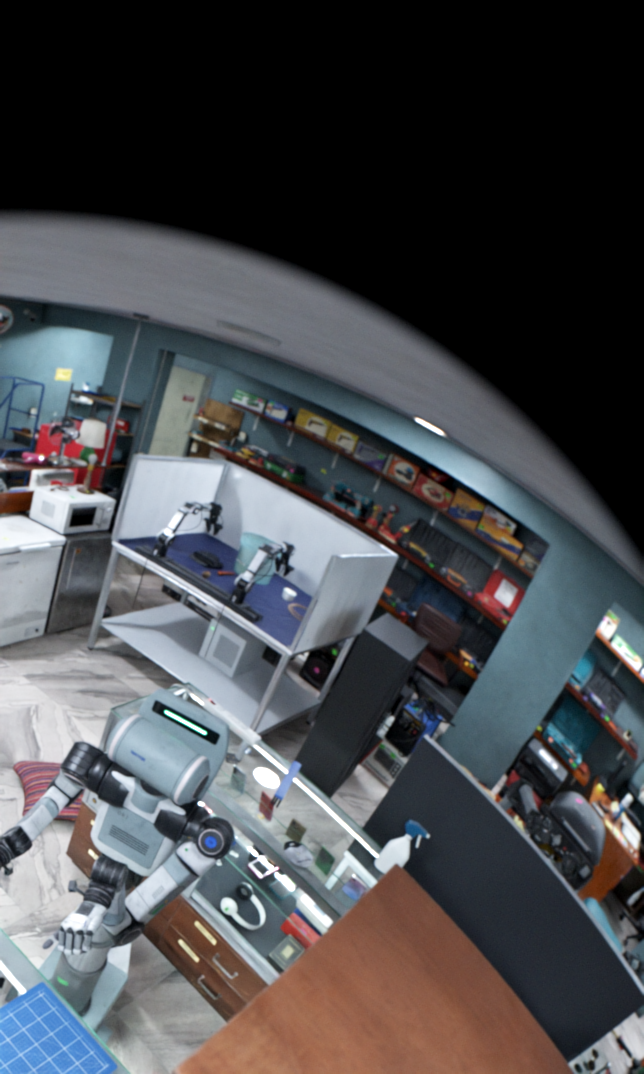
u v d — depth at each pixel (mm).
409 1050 663
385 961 727
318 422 4239
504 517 3448
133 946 3102
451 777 2014
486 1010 716
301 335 887
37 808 1994
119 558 5577
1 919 3073
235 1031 644
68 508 3637
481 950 2196
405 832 2298
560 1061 693
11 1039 1696
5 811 3443
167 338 3782
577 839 3294
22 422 5600
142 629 4336
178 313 1644
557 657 3087
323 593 2922
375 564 3066
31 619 4212
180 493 3706
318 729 3669
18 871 3239
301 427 4411
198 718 1560
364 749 4003
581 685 3748
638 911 4323
